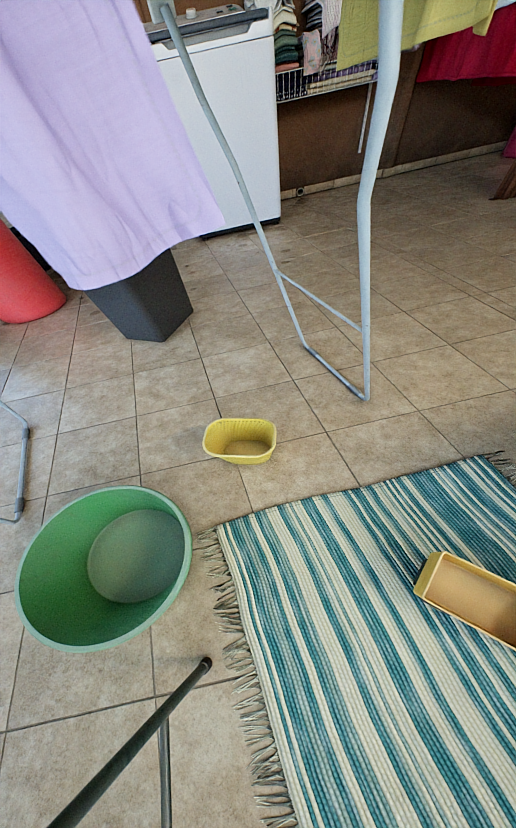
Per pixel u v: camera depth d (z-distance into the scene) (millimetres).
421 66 1735
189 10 1340
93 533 713
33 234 172
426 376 908
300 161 2084
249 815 421
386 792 412
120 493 670
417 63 1735
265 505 716
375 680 487
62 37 126
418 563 585
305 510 686
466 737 434
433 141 2145
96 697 530
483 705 452
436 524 626
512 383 844
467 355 940
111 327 1391
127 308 1063
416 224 1641
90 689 538
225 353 1131
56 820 236
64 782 468
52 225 160
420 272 1307
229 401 962
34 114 127
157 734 489
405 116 1956
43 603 550
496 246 1357
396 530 630
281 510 695
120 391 1076
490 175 1975
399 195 1981
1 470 912
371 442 786
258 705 492
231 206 1787
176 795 443
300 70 1530
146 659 555
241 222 1887
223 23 1169
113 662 559
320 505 689
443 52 1597
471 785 406
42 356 1312
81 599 600
